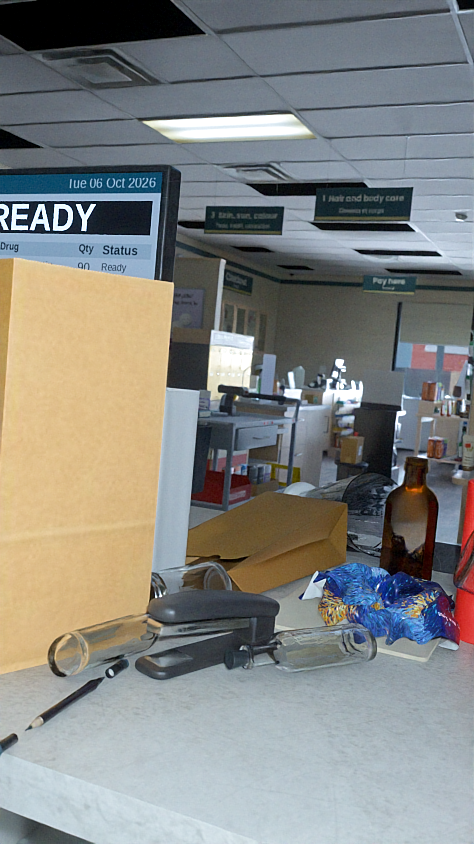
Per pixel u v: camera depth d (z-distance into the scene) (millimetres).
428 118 5160
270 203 8286
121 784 470
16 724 532
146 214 970
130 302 661
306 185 7313
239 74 4669
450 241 9600
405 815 463
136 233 976
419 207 7853
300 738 548
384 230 9228
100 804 466
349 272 13393
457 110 4961
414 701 628
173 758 506
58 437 626
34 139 6546
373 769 514
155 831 451
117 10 3929
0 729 524
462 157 5980
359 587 830
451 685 668
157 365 685
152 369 682
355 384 12266
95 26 4146
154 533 780
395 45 4067
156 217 965
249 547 893
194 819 441
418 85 4596
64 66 4765
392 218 5608
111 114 5672
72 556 645
